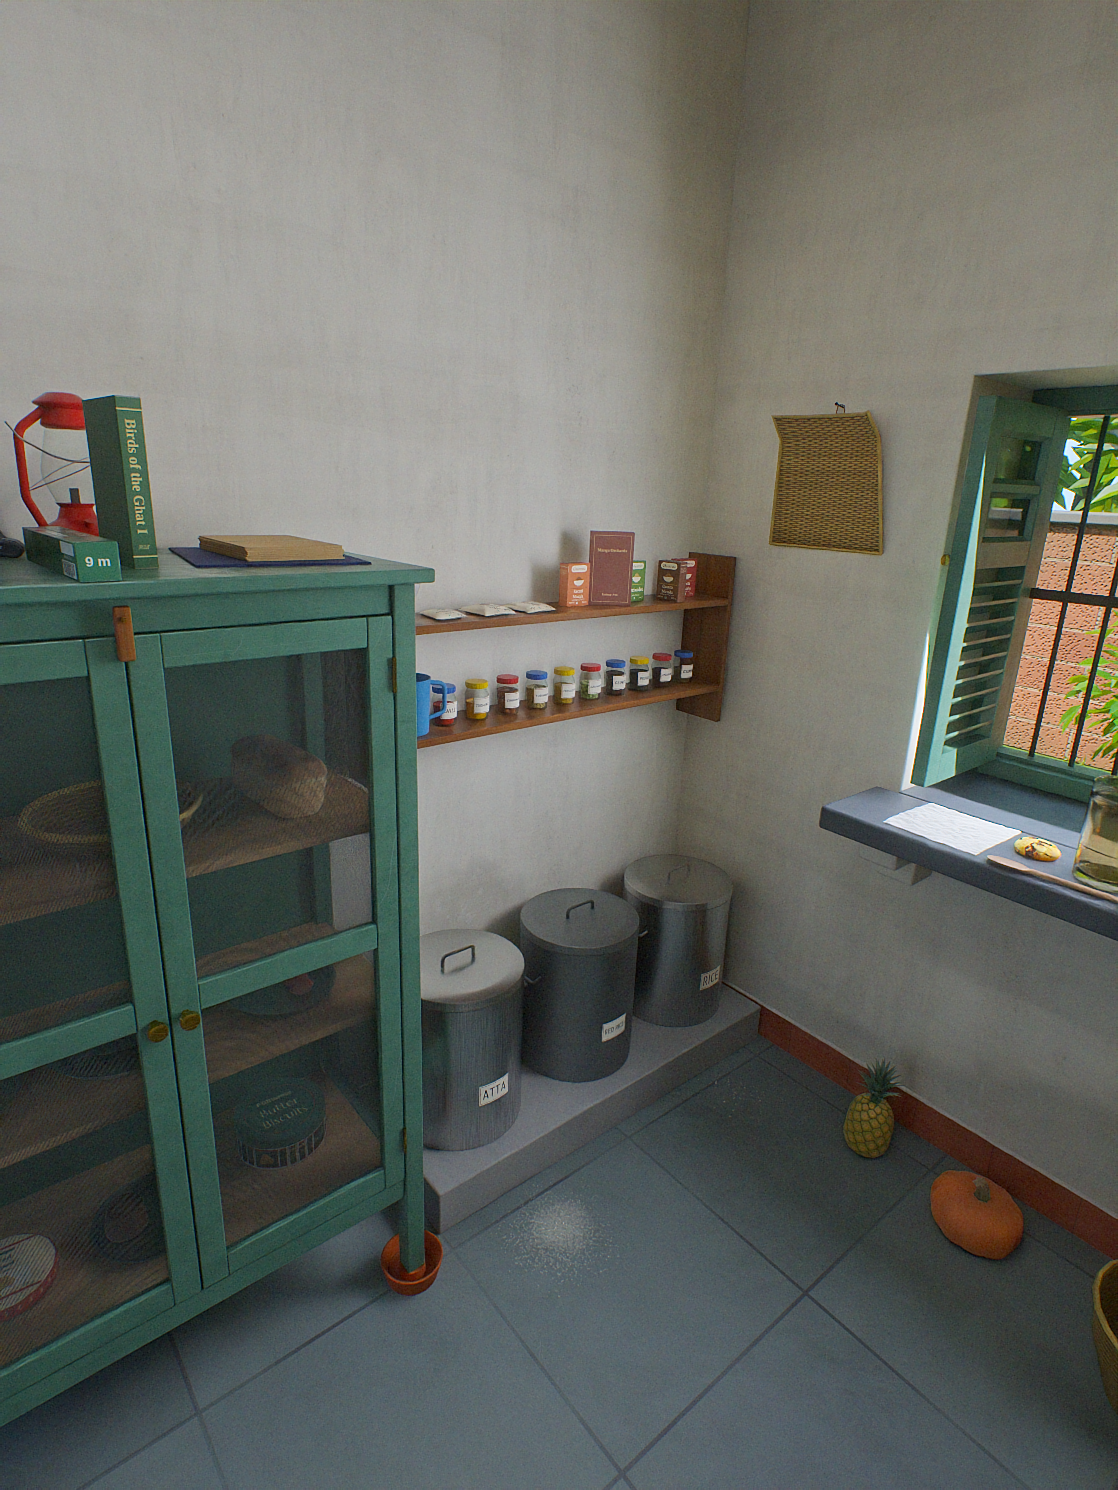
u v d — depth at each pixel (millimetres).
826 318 2091
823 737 2298
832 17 1958
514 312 1911
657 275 2148
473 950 2040
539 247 1909
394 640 1364
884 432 2022
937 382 1906
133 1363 1612
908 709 2090
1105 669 5303
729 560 2377
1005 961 2002
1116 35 1553
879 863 1992
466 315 1837
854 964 2340
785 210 2130
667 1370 1635
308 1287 1774
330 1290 1770
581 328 2040
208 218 1475
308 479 1707
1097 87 1588
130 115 1367
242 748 1524
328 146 1570
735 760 2558
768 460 2291
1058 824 1951
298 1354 1639
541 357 1988
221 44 1421
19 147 1289
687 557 2495
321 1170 1568
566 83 1847
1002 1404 1597
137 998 1242
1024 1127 2033
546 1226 1941
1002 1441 1534
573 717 2128
